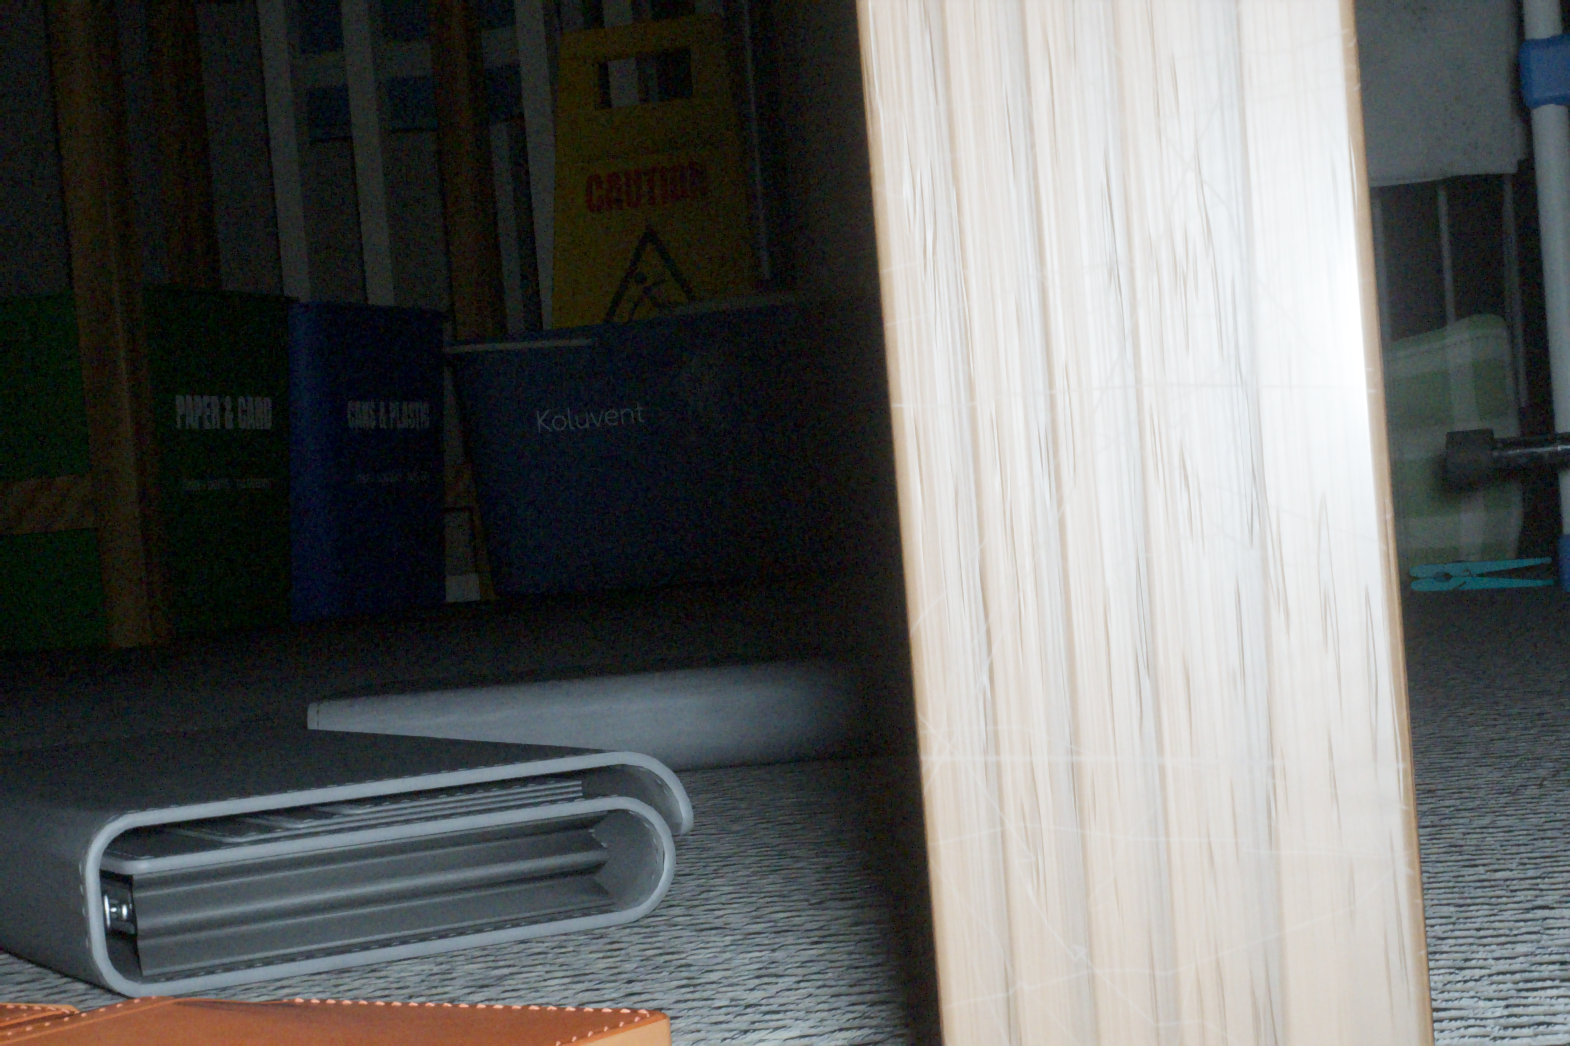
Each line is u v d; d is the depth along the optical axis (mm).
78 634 2513
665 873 448
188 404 2543
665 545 2783
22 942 443
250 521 2648
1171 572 209
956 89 209
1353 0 206
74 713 1315
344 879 430
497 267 3098
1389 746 207
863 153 2992
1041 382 210
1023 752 211
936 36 209
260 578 2666
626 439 2781
